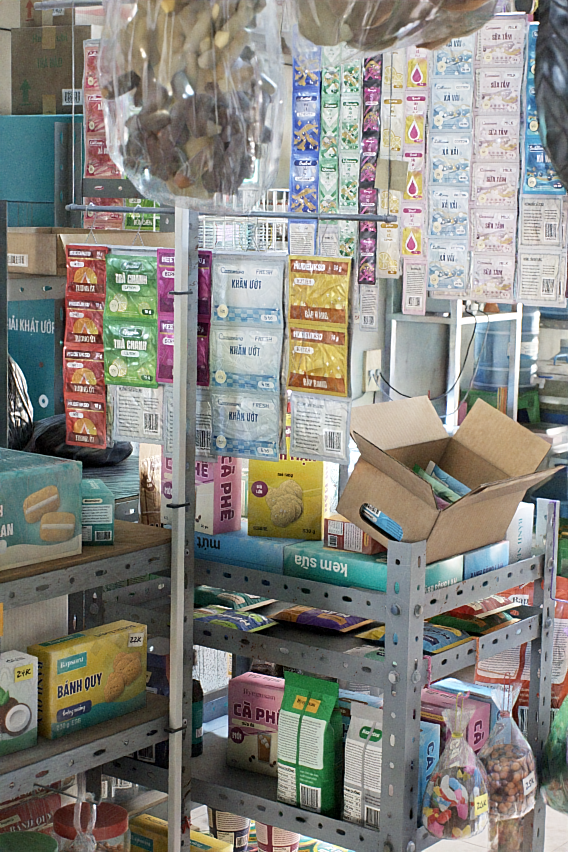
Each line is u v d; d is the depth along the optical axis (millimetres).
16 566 2314
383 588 2467
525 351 6864
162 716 2564
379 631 2650
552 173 2847
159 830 2816
